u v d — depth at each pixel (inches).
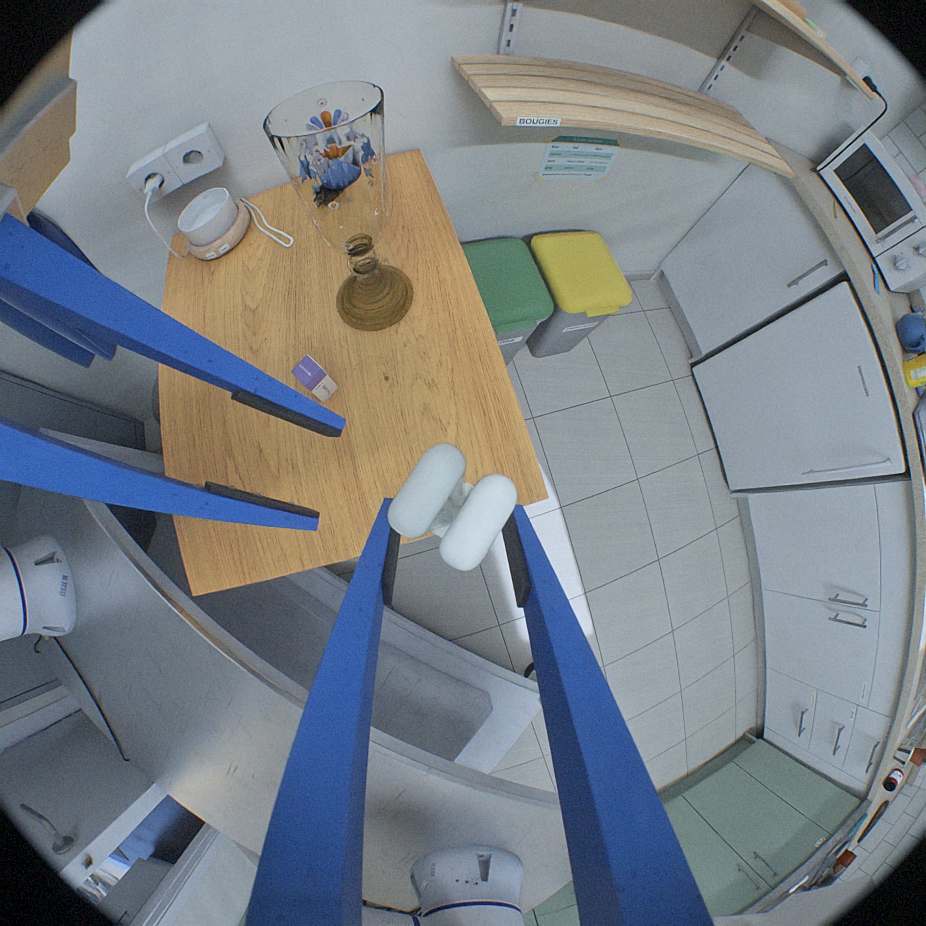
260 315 18.35
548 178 27.95
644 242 42.85
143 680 13.11
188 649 13.99
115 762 12.56
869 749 16.90
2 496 14.02
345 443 17.94
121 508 34.26
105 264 16.43
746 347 38.45
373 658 2.37
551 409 49.79
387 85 14.63
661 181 29.43
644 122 13.06
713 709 46.18
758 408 39.53
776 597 41.35
